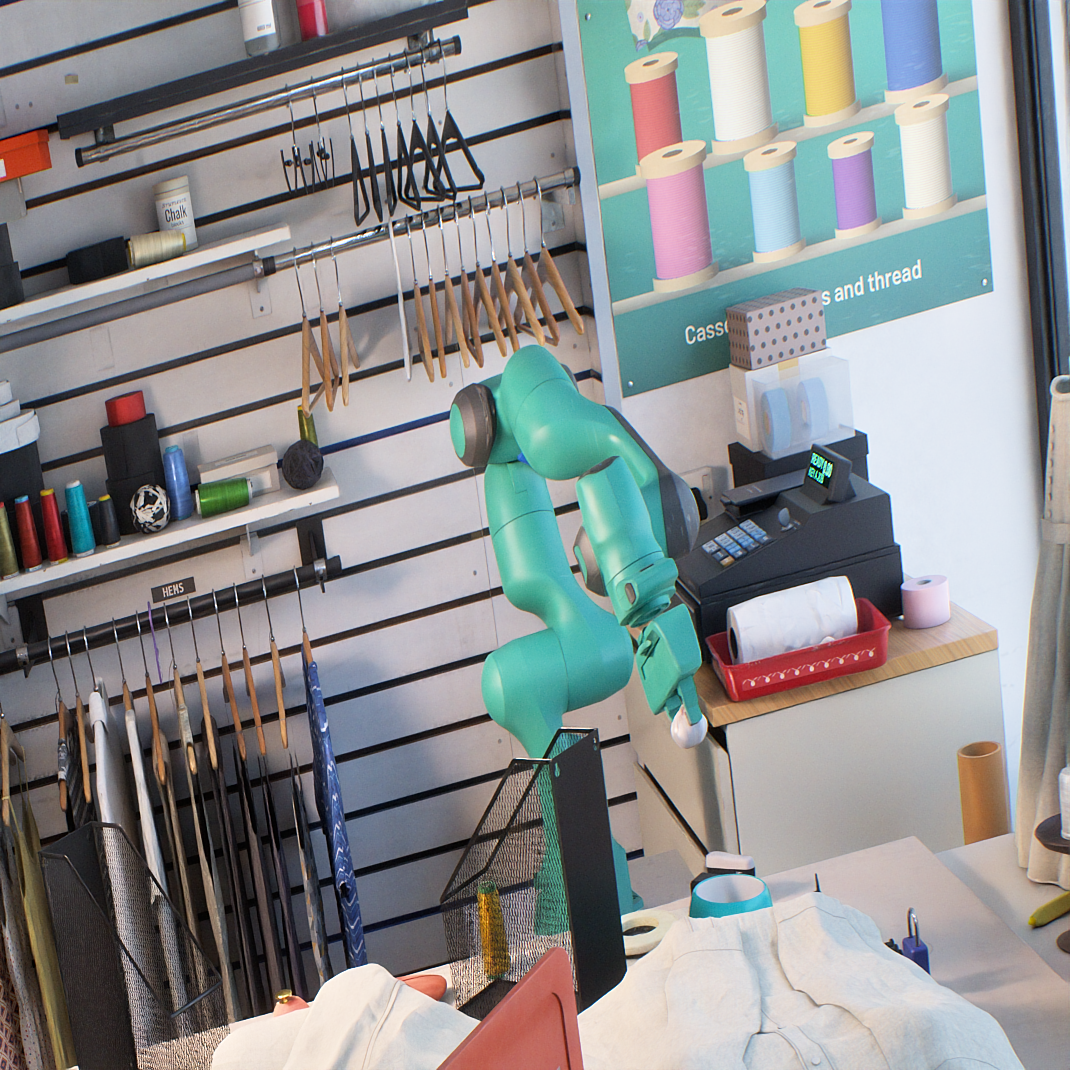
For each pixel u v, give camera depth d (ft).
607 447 9.862
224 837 12.766
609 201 12.797
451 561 13.693
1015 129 12.743
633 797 14.115
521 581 10.606
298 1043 8.267
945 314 12.985
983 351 13.039
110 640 13.830
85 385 13.408
